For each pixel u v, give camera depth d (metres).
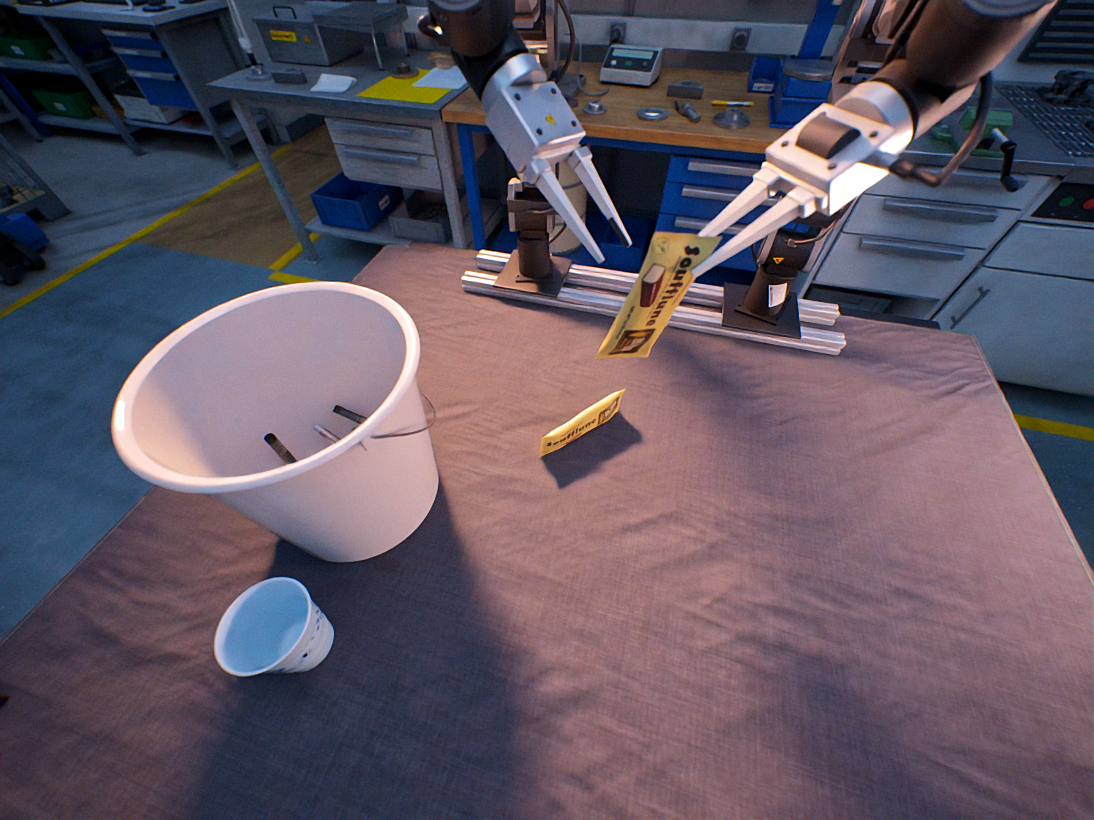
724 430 0.693
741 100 1.633
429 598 0.538
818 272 1.626
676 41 1.820
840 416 0.708
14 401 1.869
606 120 1.526
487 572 0.557
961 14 0.264
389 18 1.884
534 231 0.820
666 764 0.436
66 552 1.449
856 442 0.676
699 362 0.790
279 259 2.537
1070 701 0.467
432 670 0.489
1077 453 1.639
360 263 2.504
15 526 1.510
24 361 2.022
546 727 0.456
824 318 0.843
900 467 0.647
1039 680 0.479
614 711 0.464
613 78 1.750
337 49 1.997
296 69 1.843
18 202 2.713
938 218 1.384
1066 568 0.553
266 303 0.509
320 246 2.623
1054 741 0.446
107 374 1.964
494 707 0.467
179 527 0.602
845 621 0.516
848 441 0.677
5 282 2.375
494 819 0.413
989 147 1.223
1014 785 0.425
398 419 0.437
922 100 0.316
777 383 0.755
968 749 0.442
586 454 0.668
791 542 0.577
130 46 2.847
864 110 0.329
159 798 0.427
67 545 1.464
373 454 0.422
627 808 0.416
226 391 0.518
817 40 1.422
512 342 0.830
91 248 2.632
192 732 0.458
